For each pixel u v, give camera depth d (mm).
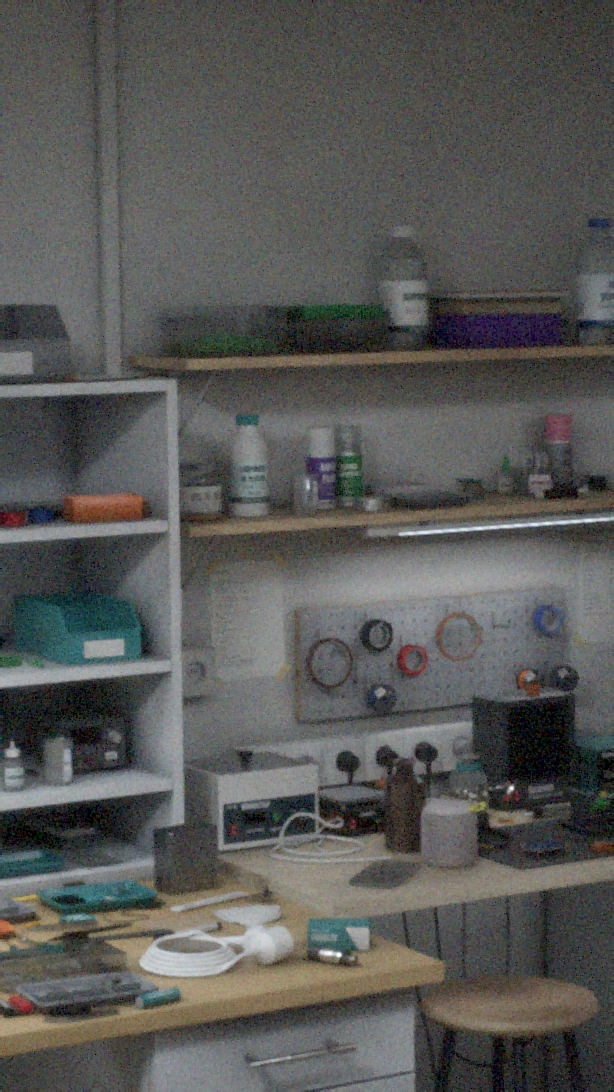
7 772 4339
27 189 4623
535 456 5089
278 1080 3798
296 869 4478
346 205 4939
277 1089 3798
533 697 4943
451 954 5198
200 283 4804
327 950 3881
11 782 4340
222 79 4791
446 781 5157
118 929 4094
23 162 4615
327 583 4988
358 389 4985
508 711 4908
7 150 4599
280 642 4947
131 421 4485
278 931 3884
